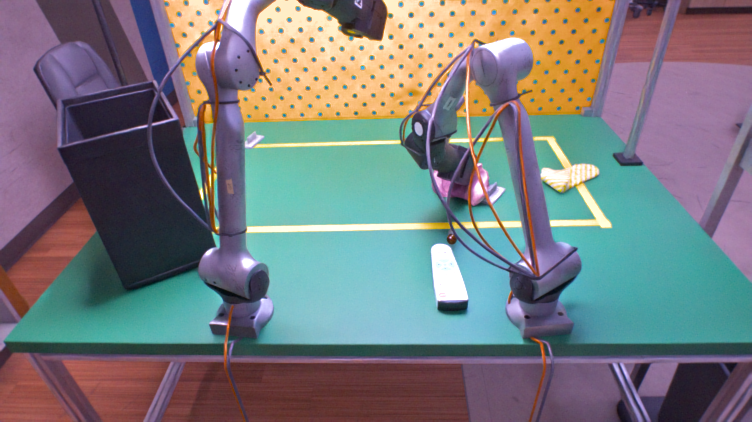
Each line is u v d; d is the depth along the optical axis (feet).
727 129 10.226
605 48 4.683
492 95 2.318
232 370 5.527
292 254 3.326
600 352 2.603
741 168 3.222
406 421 4.897
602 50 4.723
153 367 5.607
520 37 4.684
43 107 8.093
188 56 4.923
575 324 2.683
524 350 2.615
